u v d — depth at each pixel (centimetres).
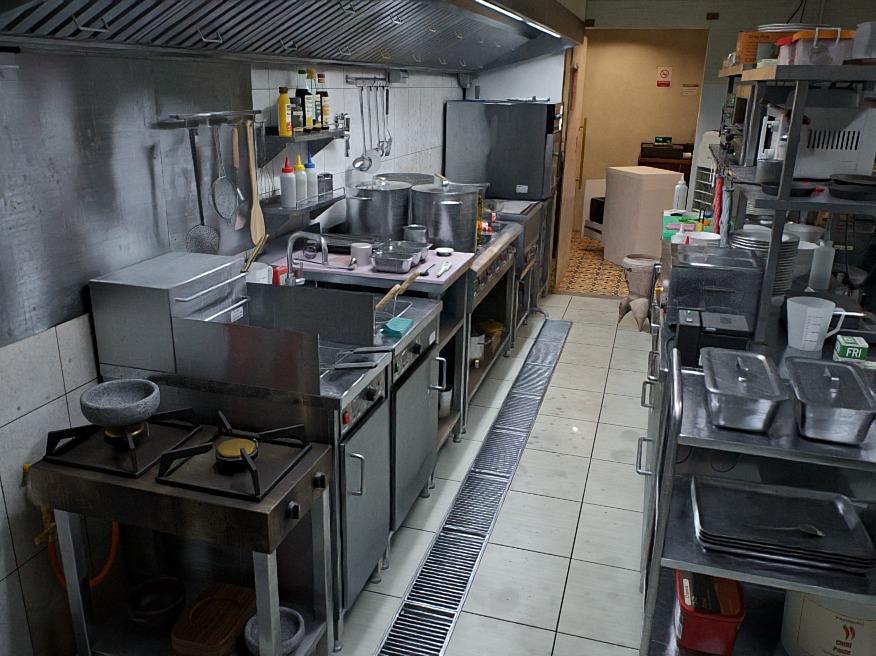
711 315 222.3
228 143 269.2
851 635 180.5
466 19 373.2
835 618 180.9
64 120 194.1
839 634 181.7
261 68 285.9
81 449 192.1
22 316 187.9
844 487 213.2
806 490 200.8
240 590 212.9
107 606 233.0
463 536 283.8
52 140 191.0
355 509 214.9
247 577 223.9
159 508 174.4
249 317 241.6
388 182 360.3
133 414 183.9
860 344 219.4
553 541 280.1
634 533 286.0
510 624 236.8
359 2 263.1
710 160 512.1
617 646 228.4
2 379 184.5
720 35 517.3
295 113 292.8
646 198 672.1
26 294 188.4
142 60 220.3
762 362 189.1
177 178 242.7
